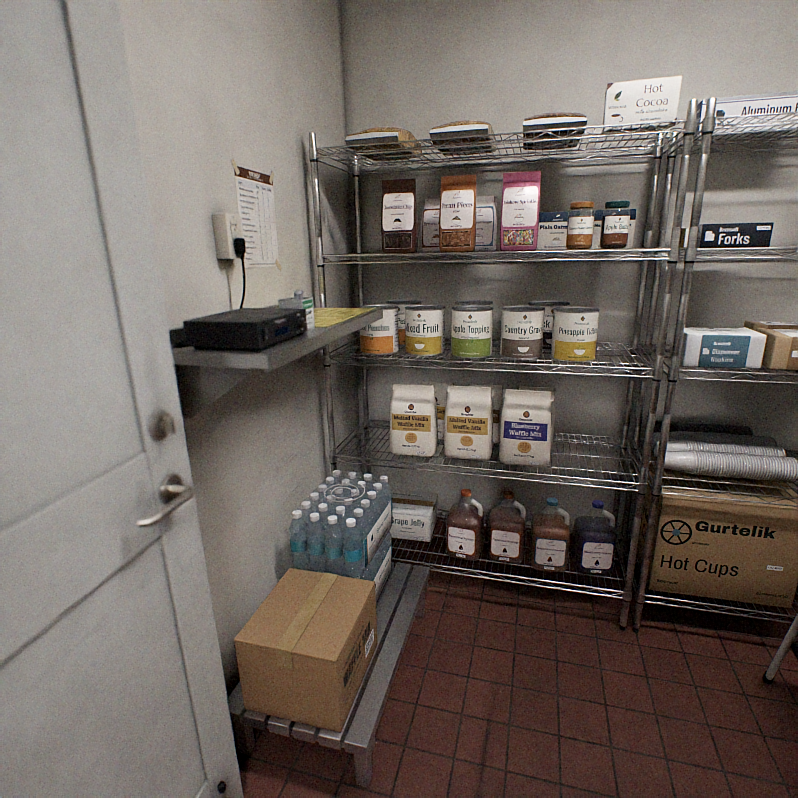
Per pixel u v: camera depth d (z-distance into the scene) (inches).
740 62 67.90
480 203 74.28
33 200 27.86
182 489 39.28
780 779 54.83
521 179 65.85
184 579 42.23
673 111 58.31
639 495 70.06
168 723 41.49
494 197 74.39
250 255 58.73
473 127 64.40
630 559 73.17
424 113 80.39
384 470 101.55
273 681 53.59
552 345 71.06
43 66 27.99
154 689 39.62
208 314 51.98
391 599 73.29
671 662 70.72
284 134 64.73
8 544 27.10
